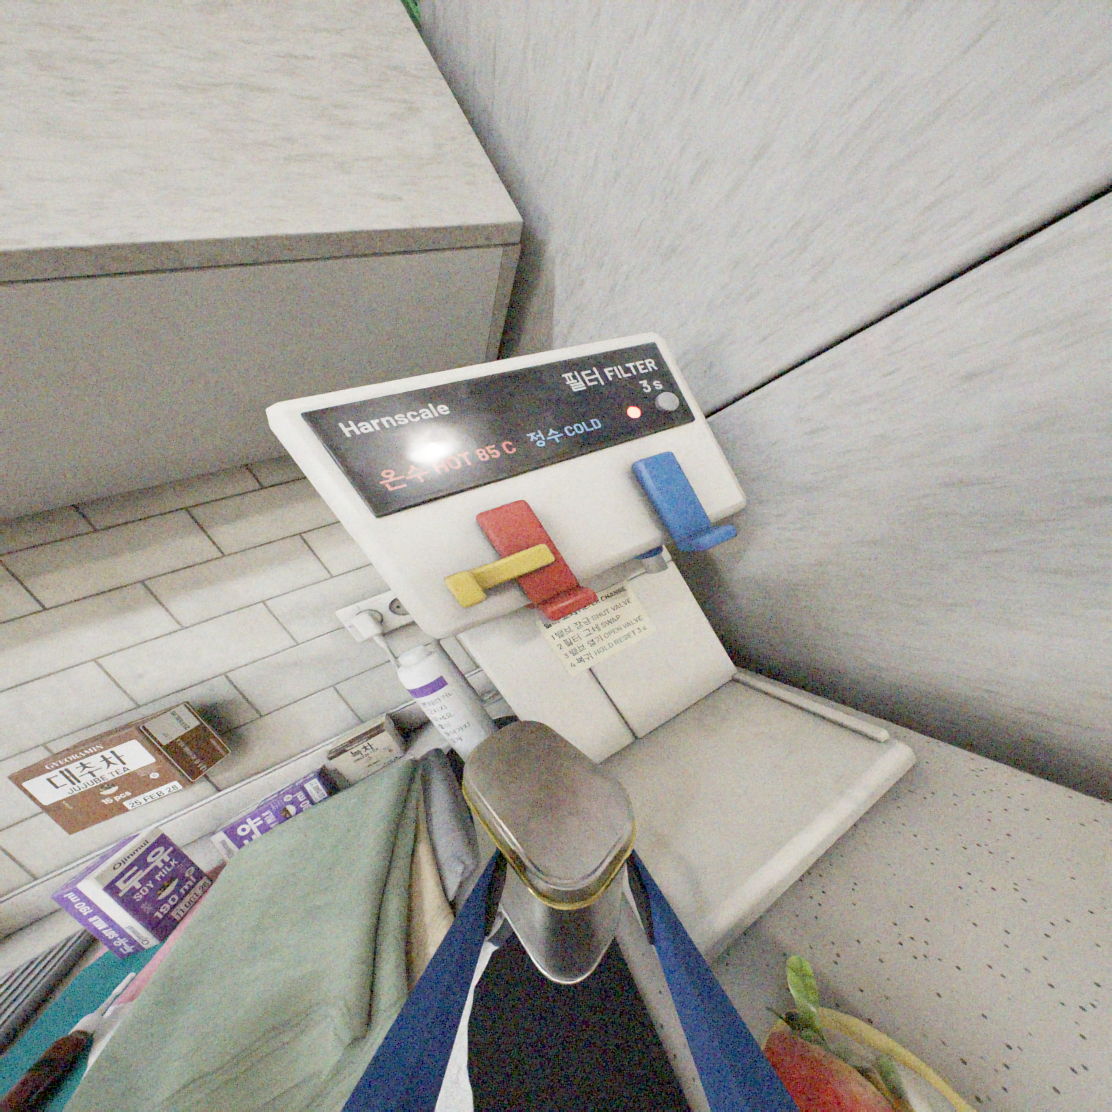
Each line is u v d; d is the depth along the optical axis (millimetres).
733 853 178
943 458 156
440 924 191
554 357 156
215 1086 155
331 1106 143
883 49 111
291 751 451
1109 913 128
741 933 159
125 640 402
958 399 142
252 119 195
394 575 133
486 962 182
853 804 183
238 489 441
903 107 114
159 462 372
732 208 167
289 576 456
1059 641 160
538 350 375
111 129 175
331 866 249
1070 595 148
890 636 229
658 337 175
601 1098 127
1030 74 96
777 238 159
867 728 214
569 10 174
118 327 215
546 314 329
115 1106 158
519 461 146
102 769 329
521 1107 132
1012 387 129
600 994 154
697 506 164
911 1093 91
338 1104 142
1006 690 190
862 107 121
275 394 331
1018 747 203
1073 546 139
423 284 267
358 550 483
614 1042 139
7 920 360
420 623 138
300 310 250
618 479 164
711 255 186
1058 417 125
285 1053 160
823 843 174
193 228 185
